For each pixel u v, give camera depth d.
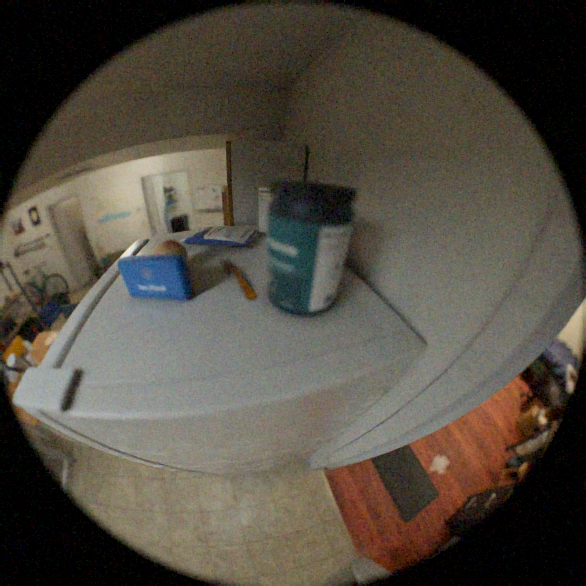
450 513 0.677
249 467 0.714
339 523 0.830
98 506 0.545
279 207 0.222
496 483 0.713
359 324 0.303
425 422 0.296
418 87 0.176
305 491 1.066
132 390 0.175
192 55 0.309
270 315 0.310
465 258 0.216
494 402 1.489
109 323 0.257
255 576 0.453
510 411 1.312
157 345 0.238
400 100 0.224
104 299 0.307
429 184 0.245
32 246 1.880
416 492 0.936
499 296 0.170
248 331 0.278
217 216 3.255
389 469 1.160
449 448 1.204
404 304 0.355
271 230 0.250
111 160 0.801
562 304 0.097
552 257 0.089
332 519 0.863
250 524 0.816
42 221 1.795
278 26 0.220
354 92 0.320
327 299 0.298
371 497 0.983
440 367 0.274
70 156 0.490
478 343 0.196
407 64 0.164
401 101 0.223
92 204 2.206
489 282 0.183
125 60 0.206
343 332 0.287
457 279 0.235
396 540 0.627
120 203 2.447
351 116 0.367
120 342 0.230
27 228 1.640
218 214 3.239
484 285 0.191
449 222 0.230
